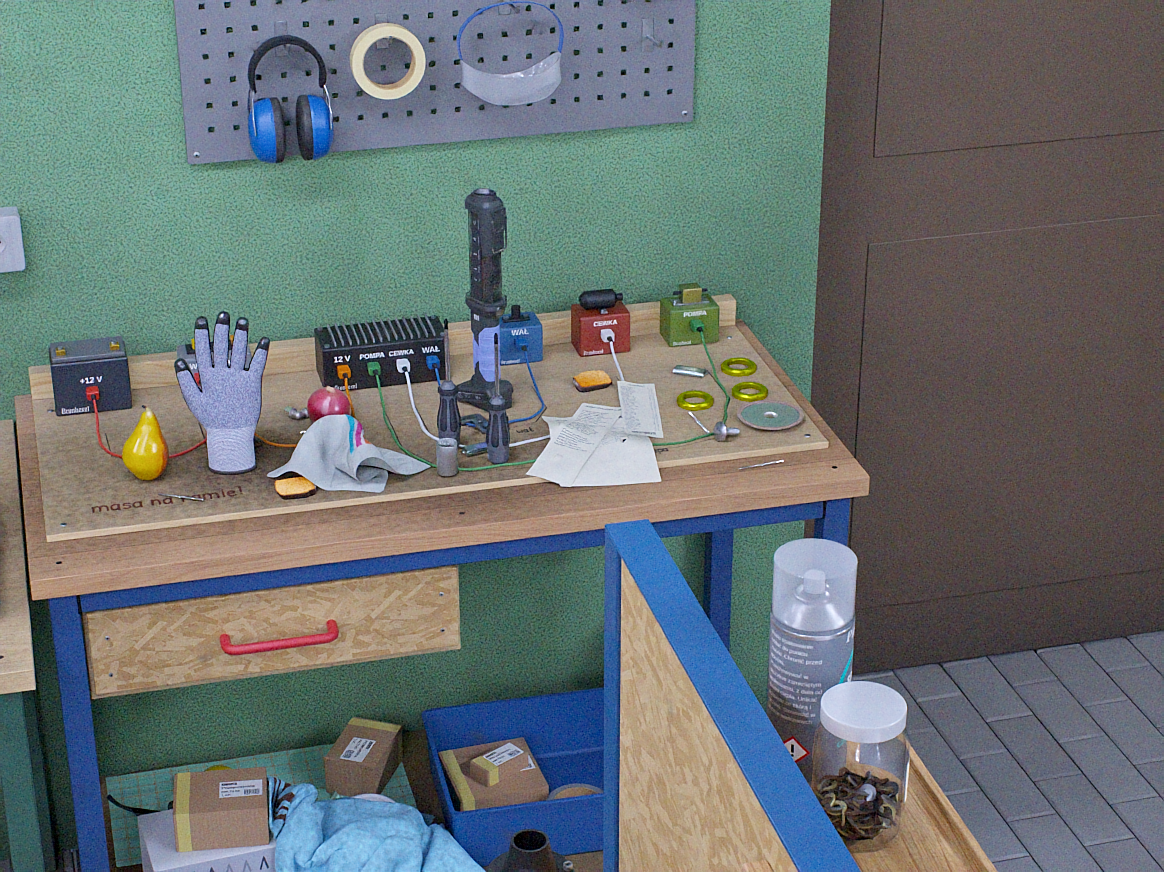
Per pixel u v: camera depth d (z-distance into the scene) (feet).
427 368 11.586
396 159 11.558
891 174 12.930
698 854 5.880
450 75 11.378
